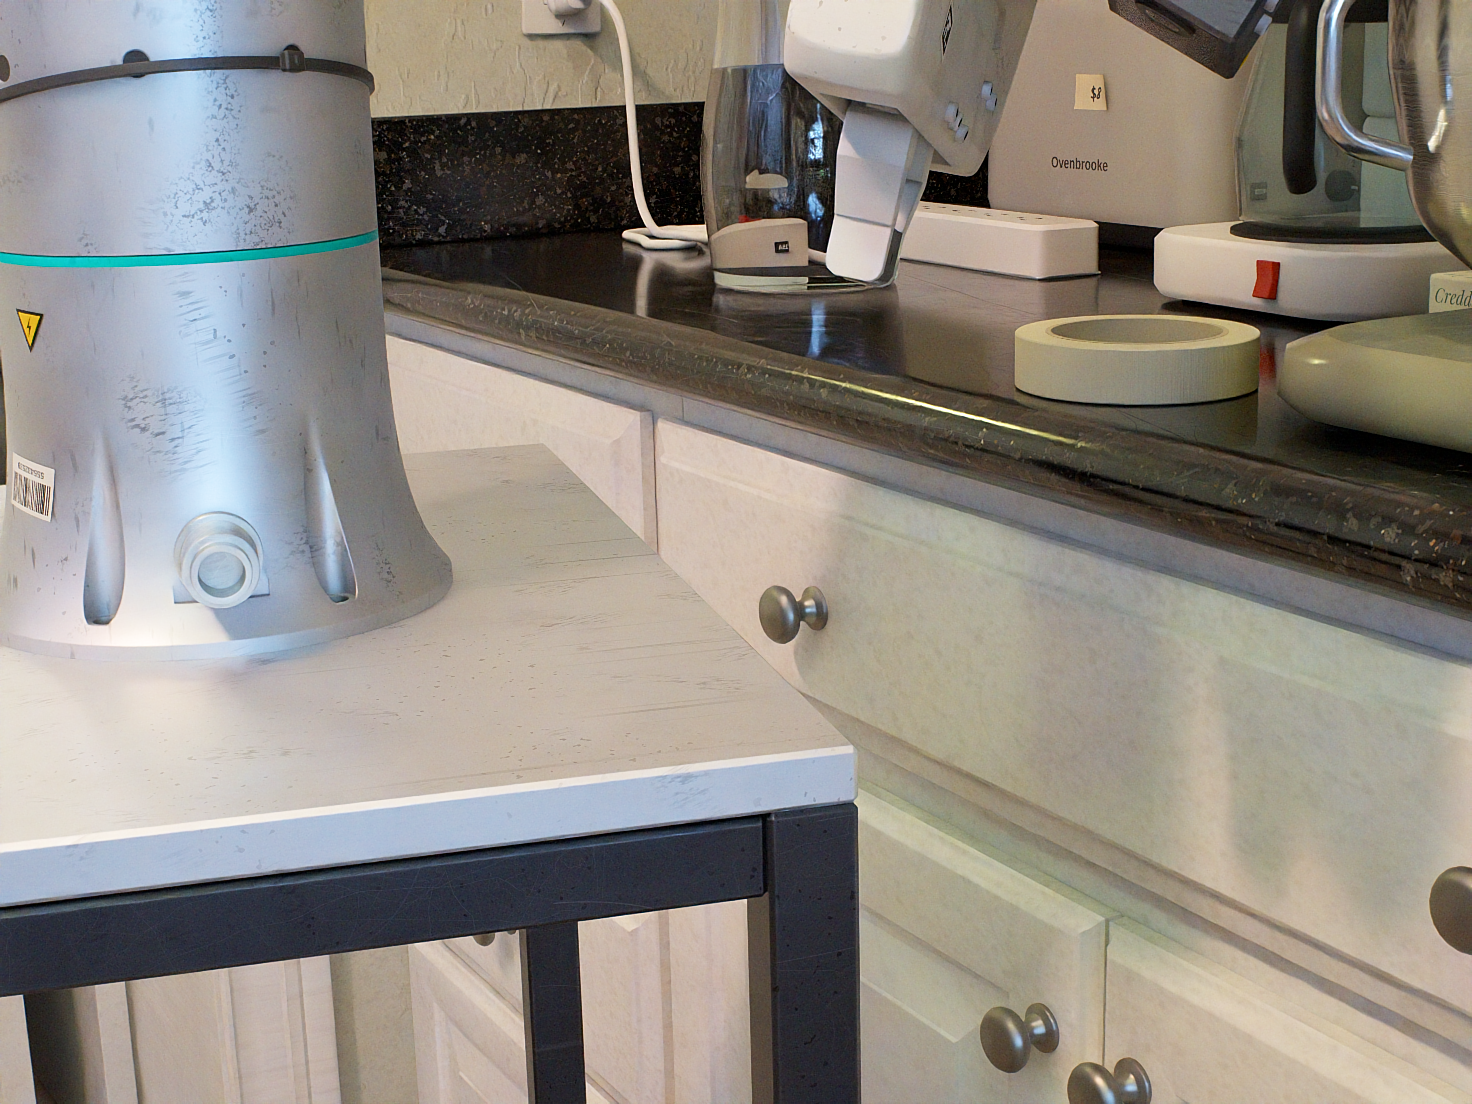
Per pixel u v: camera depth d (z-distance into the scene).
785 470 1.108
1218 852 0.840
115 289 0.636
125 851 0.508
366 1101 1.804
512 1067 1.561
